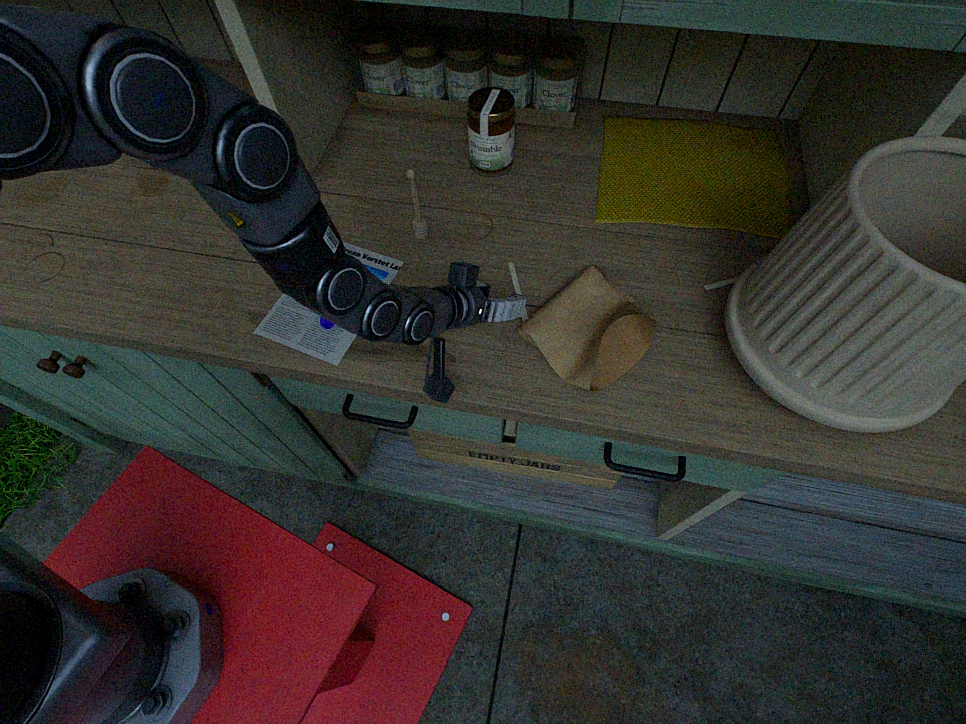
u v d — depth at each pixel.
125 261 0.709
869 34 0.441
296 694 0.481
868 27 0.437
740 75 0.785
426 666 1.178
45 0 0.922
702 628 1.213
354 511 1.371
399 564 1.289
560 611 1.239
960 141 0.444
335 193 0.768
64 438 1.497
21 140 0.178
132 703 0.427
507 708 1.145
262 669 0.492
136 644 0.424
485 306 0.538
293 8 0.665
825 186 0.692
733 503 1.237
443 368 0.540
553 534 1.329
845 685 1.150
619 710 1.138
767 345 0.522
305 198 0.297
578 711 1.139
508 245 0.705
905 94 0.552
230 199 0.267
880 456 0.545
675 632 1.211
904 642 1.189
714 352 0.613
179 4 0.875
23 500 1.390
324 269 0.330
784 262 0.498
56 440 1.471
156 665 0.445
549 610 1.241
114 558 0.546
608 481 1.204
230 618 0.515
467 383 0.601
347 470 1.302
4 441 1.475
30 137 0.180
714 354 0.612
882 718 1.119
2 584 0.361
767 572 1.204
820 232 0.445
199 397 0.914
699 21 0.459
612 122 0.826
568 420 0.576
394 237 0.718
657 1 0.453
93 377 0.945
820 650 1.185
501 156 0.742
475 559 1.303
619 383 0.596
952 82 0.484
